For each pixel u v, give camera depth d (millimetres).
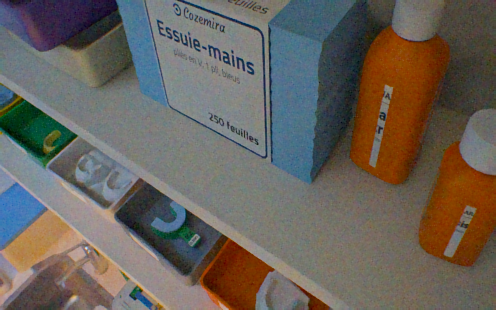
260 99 334
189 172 378
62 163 824
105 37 439
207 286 640
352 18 311
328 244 321
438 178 280
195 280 661
